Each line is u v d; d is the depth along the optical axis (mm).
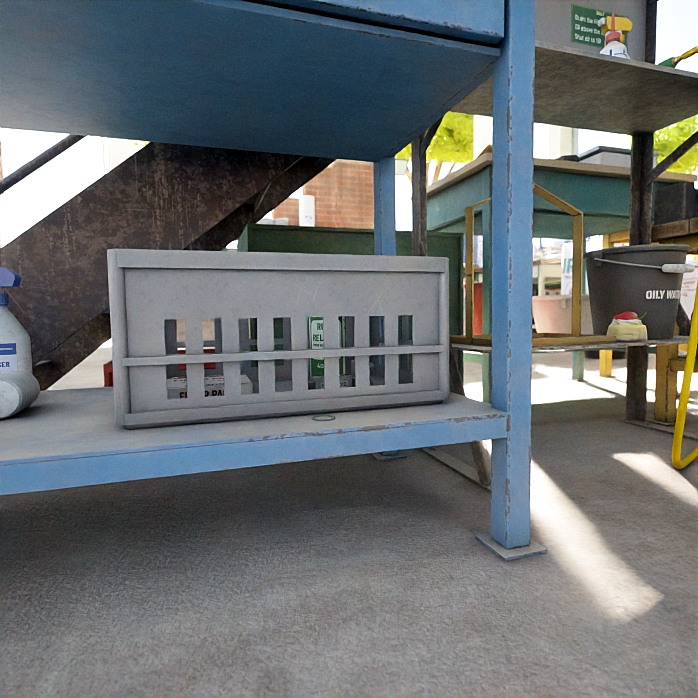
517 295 626
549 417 1472
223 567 622
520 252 624
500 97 624
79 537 715
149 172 1030
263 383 614
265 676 433
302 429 557
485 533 696
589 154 1761
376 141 918
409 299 672
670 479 918
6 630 503
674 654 452
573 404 1671
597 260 1126
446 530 718
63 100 725
